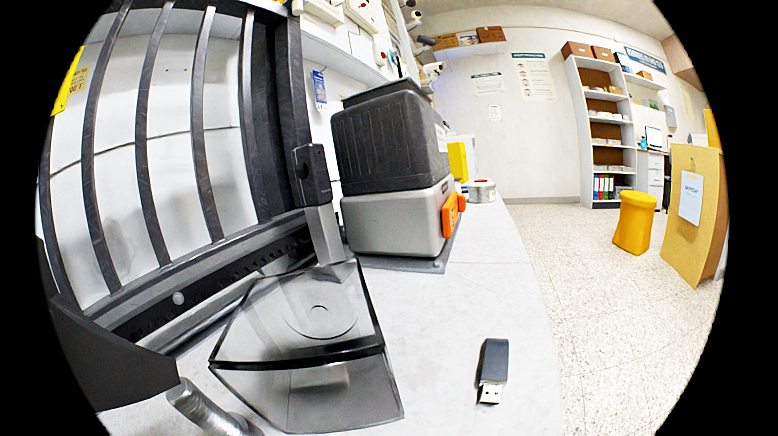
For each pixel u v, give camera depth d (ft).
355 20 1.884
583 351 1.186
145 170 0.318
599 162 4.847
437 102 7.549
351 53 1.912
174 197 0.821
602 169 4.313
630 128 3.000
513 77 5.697
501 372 0.275
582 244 3.239
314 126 2.003
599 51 2.471
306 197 0.759
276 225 0.806
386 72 2.806
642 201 1.647
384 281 0.767
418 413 0.257
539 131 5.986
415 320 0.530
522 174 6.894
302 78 0.886
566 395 0.848
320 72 1.832
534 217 5.590
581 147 5.050
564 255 3.156
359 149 0.826
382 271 0.847
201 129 0.498
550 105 5.354
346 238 1.021
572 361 1.170
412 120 0.696
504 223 1.101
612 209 4.292
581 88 3.731
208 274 0.460
